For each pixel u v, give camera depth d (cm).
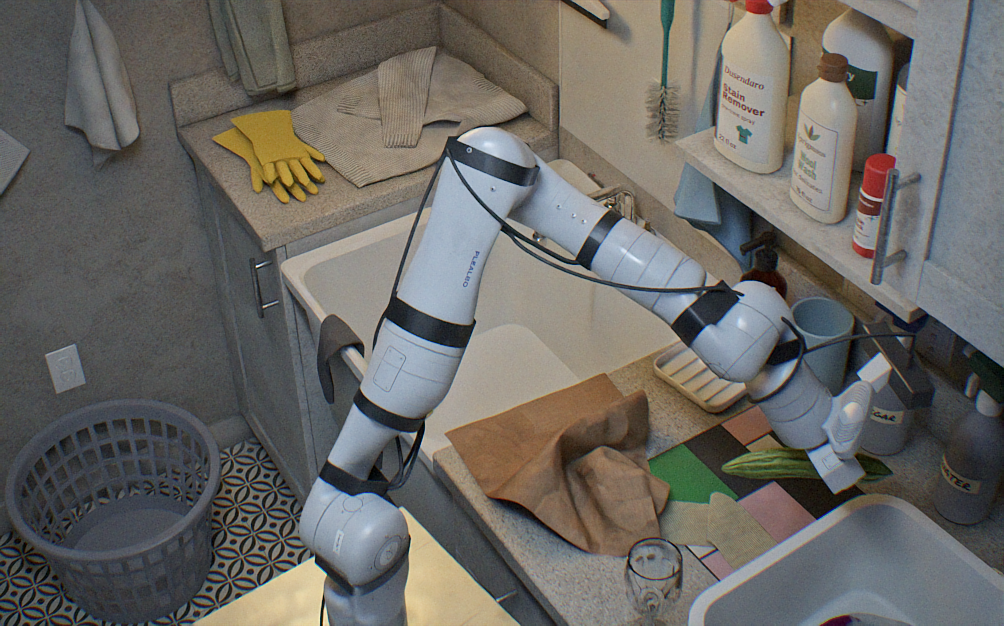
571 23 237.4
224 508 292.8
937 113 118.8
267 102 270.8
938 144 119.8
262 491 296.7
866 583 152.8
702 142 176.3
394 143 249.5
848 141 152.2
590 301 233.8
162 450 300.3
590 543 164.8
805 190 158.6
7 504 257.7
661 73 206.6
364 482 137.6
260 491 296.8
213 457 266.8
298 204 238.0
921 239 125.4
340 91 270.0
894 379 135.0
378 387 135.9
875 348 139.1
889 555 149.9
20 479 266.6
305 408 254.0
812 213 158.7
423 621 160.3
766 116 163.9
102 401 287.6
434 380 135.2
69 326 274.9
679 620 153.4
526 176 134.7
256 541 283.6
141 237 274.2
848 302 187.5
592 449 176.0
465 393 246.1
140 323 283.5
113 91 243.5
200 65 263.6
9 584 275.6
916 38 118.6
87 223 266.4
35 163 254.9
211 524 274.4
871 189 147.4
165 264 280.1
